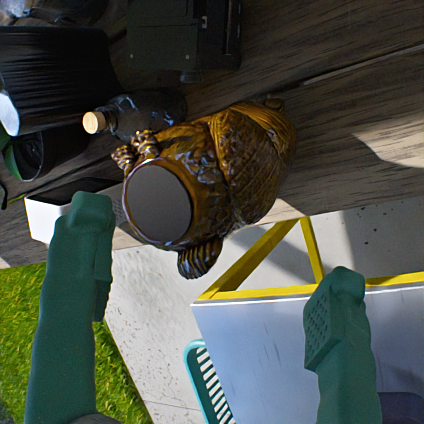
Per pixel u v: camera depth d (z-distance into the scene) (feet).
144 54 0.825
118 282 5.912
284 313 1.638
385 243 3.650
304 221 3.308
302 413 1.776
